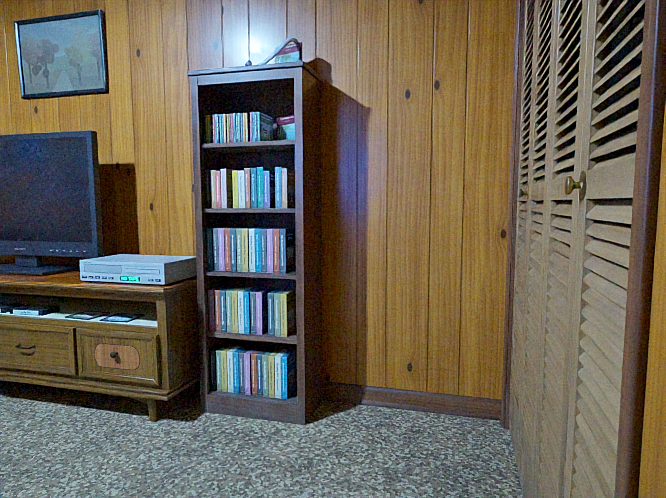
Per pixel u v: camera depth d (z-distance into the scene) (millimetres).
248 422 2024
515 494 1520
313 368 2091
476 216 2001
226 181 2041
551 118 1162
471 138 1976
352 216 2147
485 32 1921
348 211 2150
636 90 619
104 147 2471
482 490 1542
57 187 2258
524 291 1572
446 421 2029
